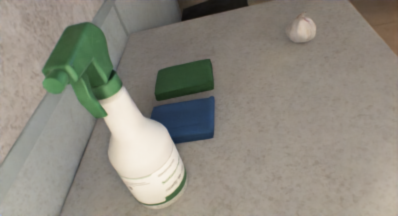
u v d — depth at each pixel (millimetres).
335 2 640
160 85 543
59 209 411
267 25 640
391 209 305
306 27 532
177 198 371
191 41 670
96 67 263
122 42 727
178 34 711
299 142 395
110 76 283
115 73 286
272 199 345
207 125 437
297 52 542
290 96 463
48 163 406
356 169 347
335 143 380
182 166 375
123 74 637
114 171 438
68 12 519
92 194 417
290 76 498
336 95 441
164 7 1211
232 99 491
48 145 412
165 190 352
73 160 460
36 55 421
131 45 730
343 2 632
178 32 719
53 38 465
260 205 344
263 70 528
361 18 572
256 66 542
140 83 595
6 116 352
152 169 326
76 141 476
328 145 381
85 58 243
